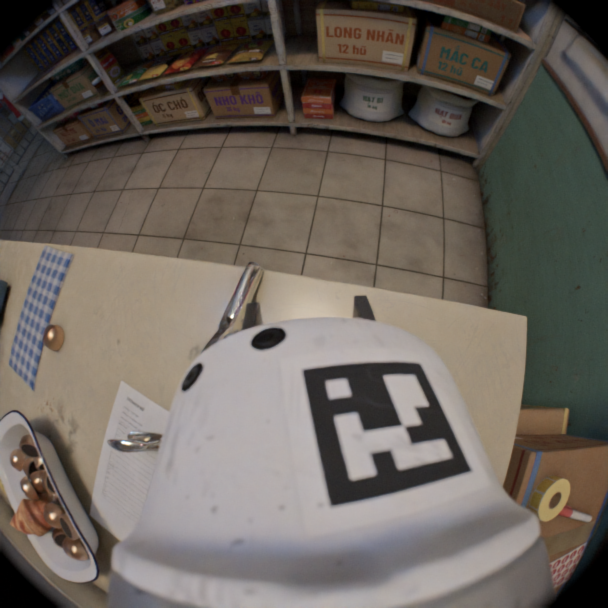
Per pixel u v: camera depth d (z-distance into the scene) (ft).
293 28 3.188
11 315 1.122
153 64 3.327
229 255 3.969
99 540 0.769
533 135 2.222
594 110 1.088
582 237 1.603
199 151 4.606
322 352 0.167
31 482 0.728
